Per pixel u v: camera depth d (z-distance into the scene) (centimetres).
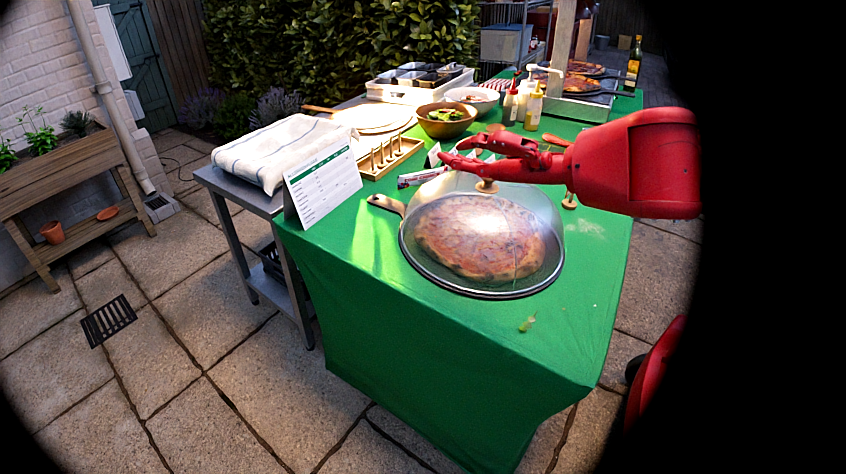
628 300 130.8
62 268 200.5
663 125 23.5
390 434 104.6
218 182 110.5
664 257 145.6
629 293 133.6
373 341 83.2
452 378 66.7
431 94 141.8
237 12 333.2
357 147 120.5
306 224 82.3
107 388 127.7
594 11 127.3
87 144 170.4
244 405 118.6
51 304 173.2
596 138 29.1
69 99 193.2
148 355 140.7
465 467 89.1
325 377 124.9
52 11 169.0
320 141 108.5
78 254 211.8
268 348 138.6
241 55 355.3
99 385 128.9
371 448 101.6
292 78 334.5
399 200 88.4
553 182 33.7
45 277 173.4
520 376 50.9
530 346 49.5
